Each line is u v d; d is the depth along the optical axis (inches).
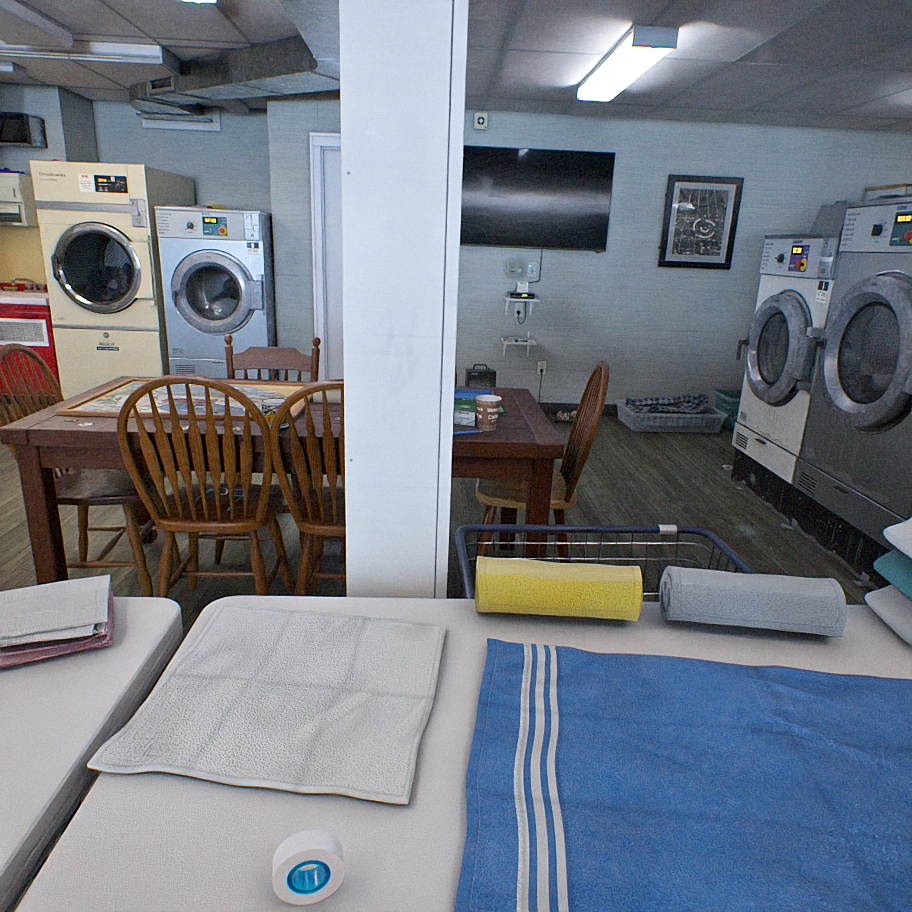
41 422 87.60
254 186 239.15
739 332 227.66
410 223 37.50
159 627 36.70
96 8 146.97
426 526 43.00
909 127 204.14
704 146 209.79
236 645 34.93
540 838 24.12
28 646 33.53
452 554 124.38
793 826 25.14
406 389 40.30
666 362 229.80
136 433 85.26
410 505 42.53
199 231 200.08
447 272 38.37
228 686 31.56
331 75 163.16
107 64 179.23
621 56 131.16
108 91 213.71
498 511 145.51
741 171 212.38
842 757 28.80
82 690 31.43
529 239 212.47
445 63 35.21
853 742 29.76
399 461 41.63
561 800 25.81
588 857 23.48
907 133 210.88
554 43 135.41
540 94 180.64
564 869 22.96
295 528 132.78
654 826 24.90
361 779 26.35
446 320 39.17
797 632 38.79
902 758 28.85
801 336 135.04
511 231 211.55
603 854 23.64
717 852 23.86
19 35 155.79
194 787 26.17
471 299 221.05
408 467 41.77
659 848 23.98
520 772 27.06
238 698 30.76
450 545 128.08
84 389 213.56
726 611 37.17
